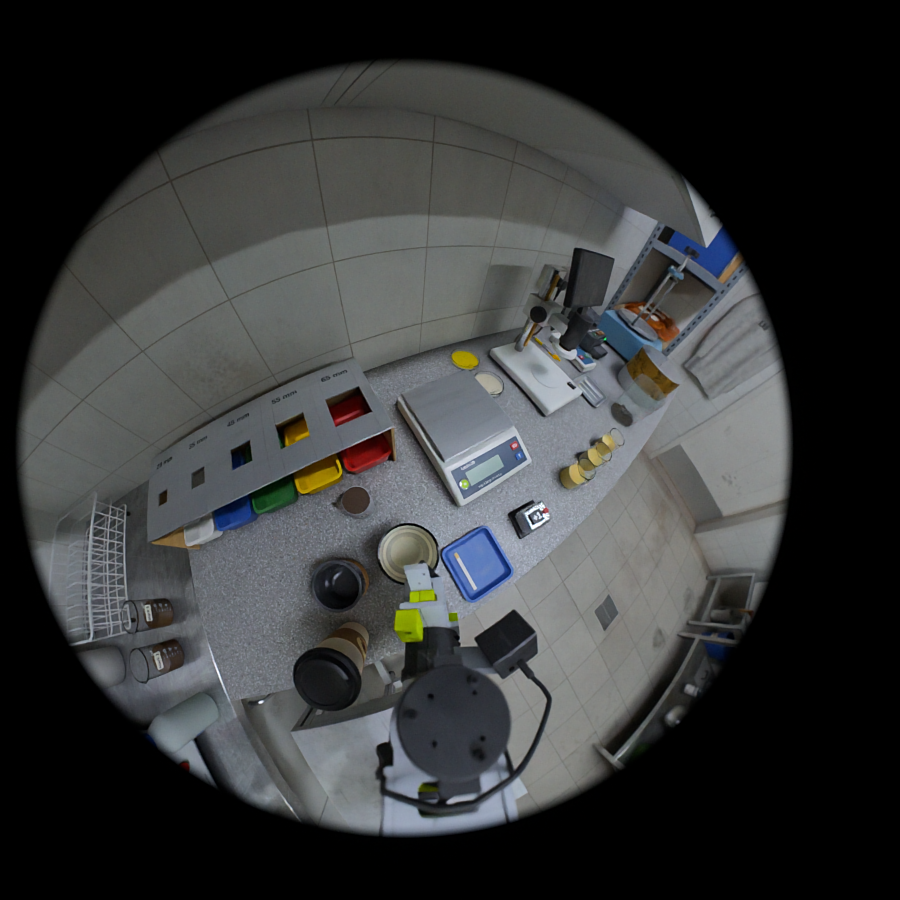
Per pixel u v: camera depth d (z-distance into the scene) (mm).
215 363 338
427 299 468
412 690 79
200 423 418
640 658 700
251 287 271
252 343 356
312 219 228
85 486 272
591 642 836
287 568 353
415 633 150
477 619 988
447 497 423
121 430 280
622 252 503
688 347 822
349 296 381
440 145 176
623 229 398
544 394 508
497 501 418
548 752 505
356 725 228
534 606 997
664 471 1367
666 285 773
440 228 319
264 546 368
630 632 811
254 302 295
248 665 253
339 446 321
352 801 131
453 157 197
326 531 389
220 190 131
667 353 639
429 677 86
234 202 154
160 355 252
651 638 750
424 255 364
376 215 261
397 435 486
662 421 1223
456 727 59
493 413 441
